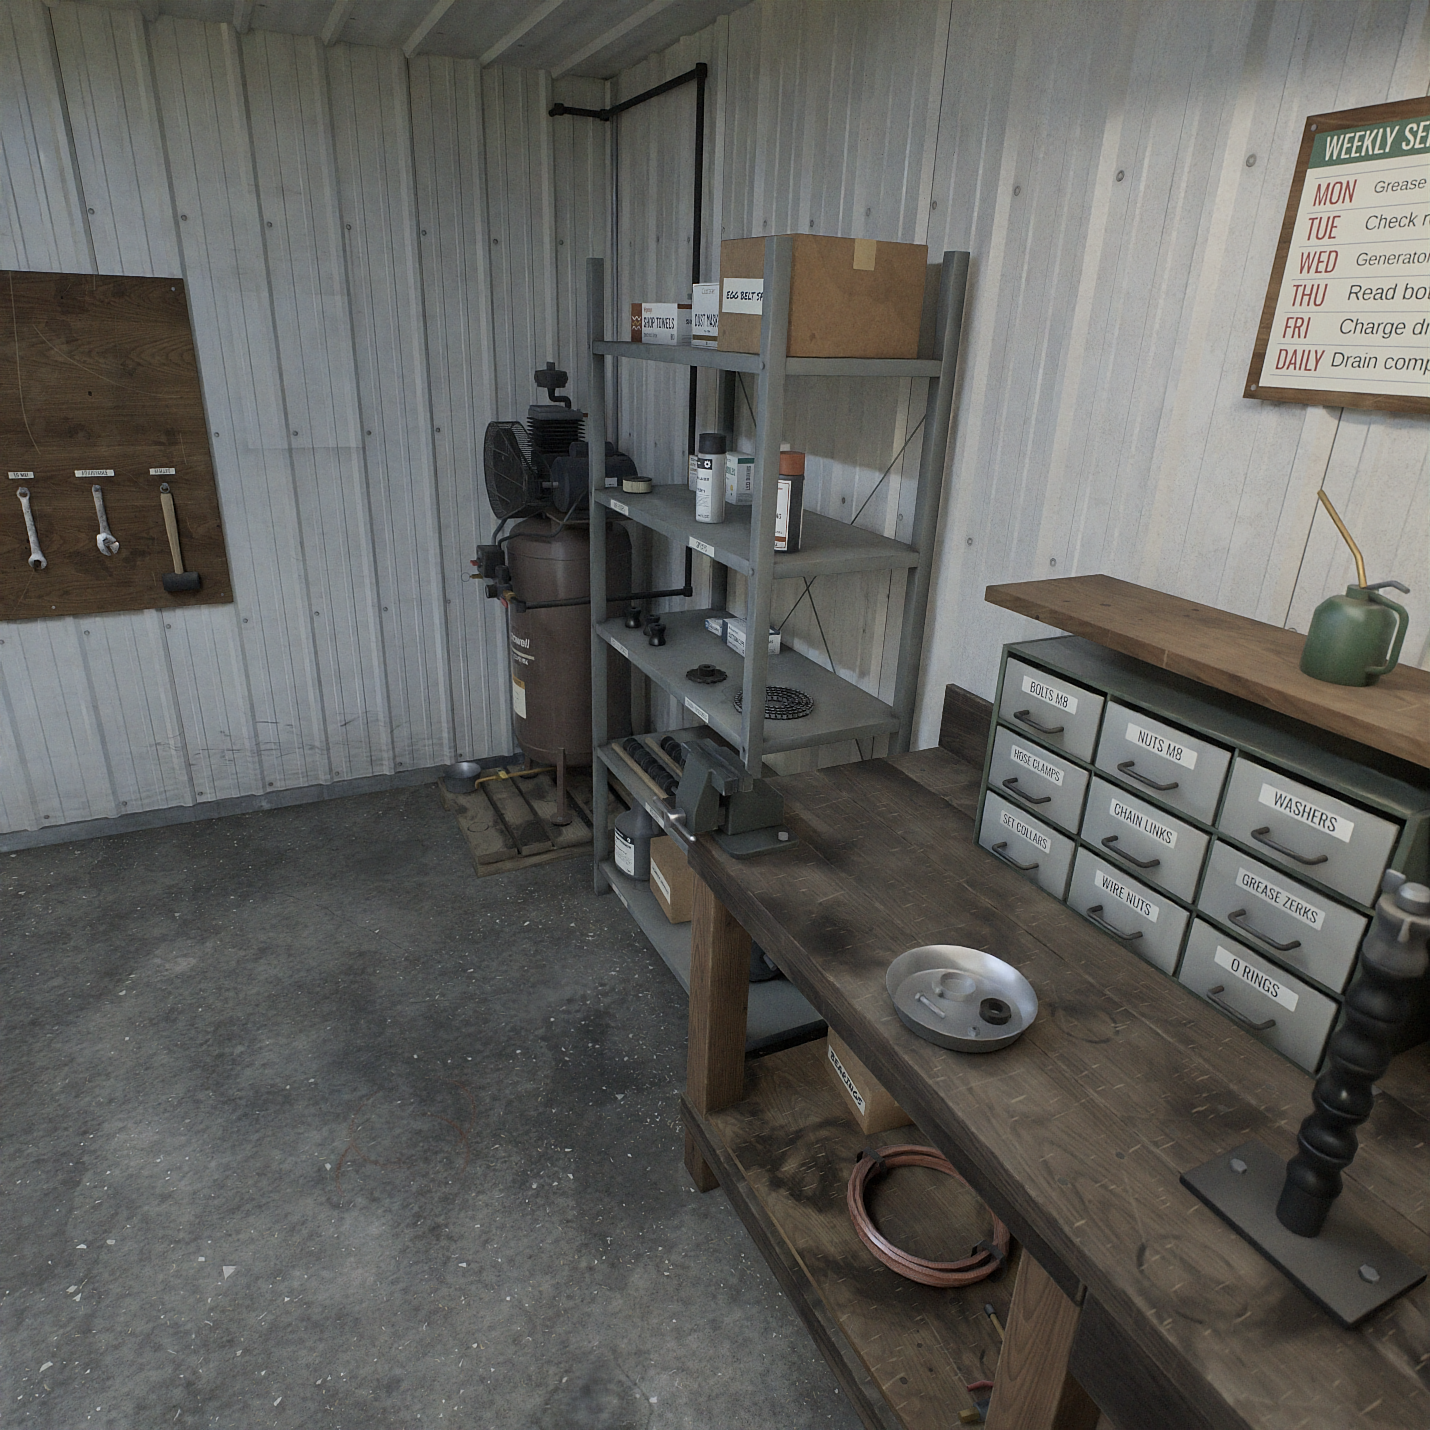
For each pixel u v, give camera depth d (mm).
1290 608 1360
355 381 3154
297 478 3197
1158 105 1435
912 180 1938
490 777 3347
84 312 2767
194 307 2909
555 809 3391
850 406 2231
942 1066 1156
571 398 3499
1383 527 1236
